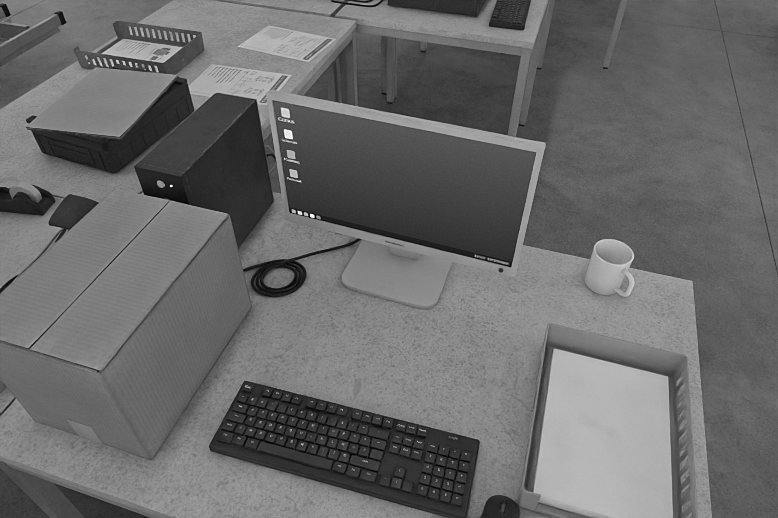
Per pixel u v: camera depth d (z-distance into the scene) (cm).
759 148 302.2
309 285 125.7
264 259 131.4
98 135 146.4
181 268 93.1
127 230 99.4
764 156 296.9
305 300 122.6
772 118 324.2
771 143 305.8
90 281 90.7
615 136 308.8
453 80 351.8
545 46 352.7
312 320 118.7
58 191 148.3
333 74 251.8
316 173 114.8
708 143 305.0
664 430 98.8
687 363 104.2
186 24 224.2
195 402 104.6
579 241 248.5
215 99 125.5
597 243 122.5
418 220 114.0
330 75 252.6
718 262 240.2
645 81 353.9
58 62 362.3
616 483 92.0
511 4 236.6
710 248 246.3
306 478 94.7
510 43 219.1
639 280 128.1
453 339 115.6
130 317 85.6
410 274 126.8
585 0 448.4
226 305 109.8
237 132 121.1
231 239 106.0
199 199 112.8
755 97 341.3
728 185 278.6
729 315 219.5
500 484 94.4
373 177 110.5
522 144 94.7
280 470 95.1
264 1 242.0
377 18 230.7
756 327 215.4
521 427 101.8
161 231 99.3
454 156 101.1
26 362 83.9
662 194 272.9
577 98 337.8
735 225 257.4
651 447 96.5
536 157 95.4
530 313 120.8
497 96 338.3
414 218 114.0
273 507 91.3
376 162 107.8
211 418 102.3
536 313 120.8
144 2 434.4
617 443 96.9
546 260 132.3
